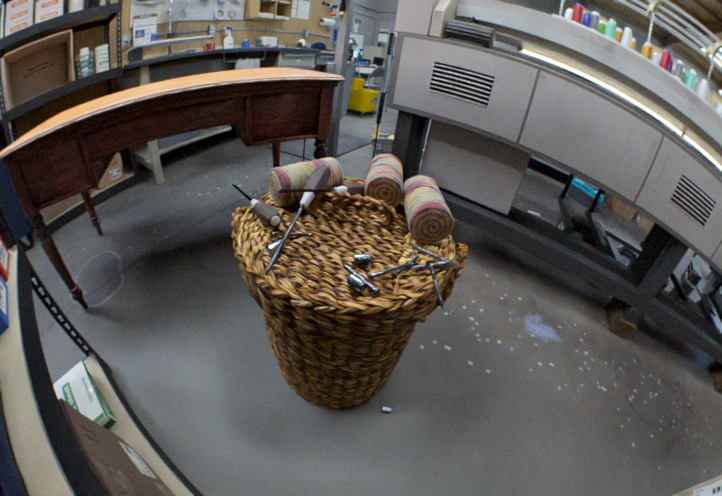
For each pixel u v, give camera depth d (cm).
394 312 41.6
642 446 59.1
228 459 56.9
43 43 47.7
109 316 79.8
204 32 174.4
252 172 187.4
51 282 80.5
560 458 62.9
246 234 48.6
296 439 65.9
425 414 76.7
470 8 85.9
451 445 69.0
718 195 50.1
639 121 63.9
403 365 89.9
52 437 12.2
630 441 62.4
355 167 212.9
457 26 83.7
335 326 41.7
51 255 57.1
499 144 111.6
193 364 76.5
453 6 86.1
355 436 69.3
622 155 75.0
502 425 74.1
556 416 75.8
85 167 55.1
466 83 99.3
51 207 102.0
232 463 56.3
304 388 66.9
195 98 68.0
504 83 87.9
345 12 99.2
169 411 62.2
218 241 125.0
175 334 83.1
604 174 83.4
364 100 354.4
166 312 89.0
